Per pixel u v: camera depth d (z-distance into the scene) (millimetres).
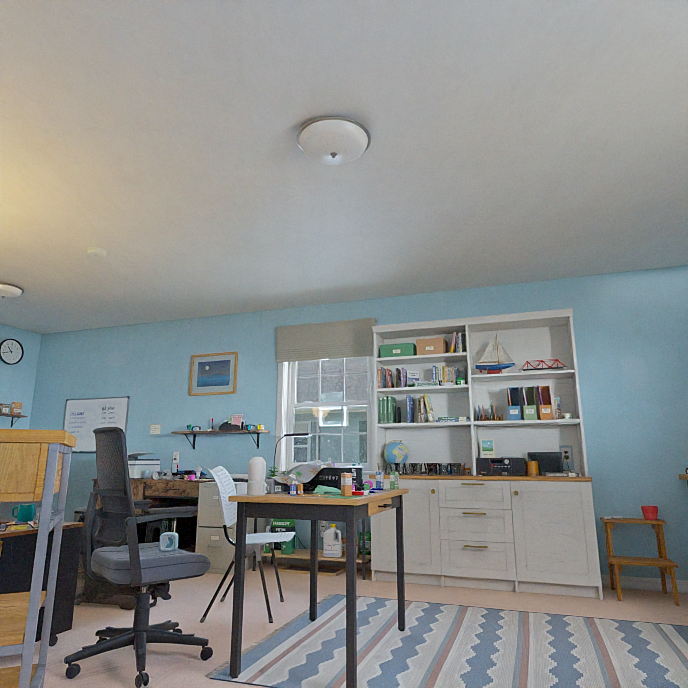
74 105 2286
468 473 4187
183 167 2764
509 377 4203
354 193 3028
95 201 3126
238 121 2391
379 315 4908
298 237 3621
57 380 6117
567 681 2160
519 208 3204
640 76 2109
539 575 3606
